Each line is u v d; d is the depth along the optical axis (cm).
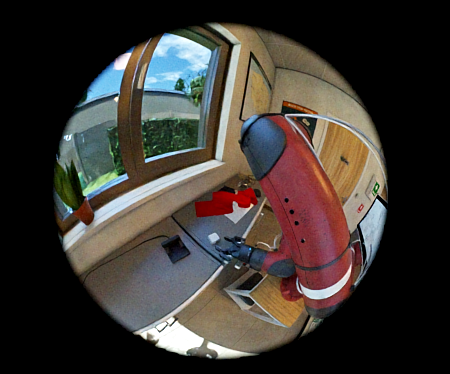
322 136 72.1
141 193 33.6
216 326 29.6
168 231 45.0
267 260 25.0
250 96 55.8
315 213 6.5
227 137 64.9
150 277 23.5
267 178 11.8
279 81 66.4
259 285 28.2
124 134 22.6
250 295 24.6
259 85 54.6
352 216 58.4
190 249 39.9
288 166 8.7
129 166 31.2
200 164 64.7
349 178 57.8
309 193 7.1
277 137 9.2
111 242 22.9
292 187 8.6
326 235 5.3
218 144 68.8
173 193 49.9
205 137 60.0
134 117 21.1
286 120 11.2
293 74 43.6
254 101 64.1
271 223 154.5
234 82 37.7
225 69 33.0
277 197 10.8
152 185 39.1
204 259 37.0
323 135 70.3
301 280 6.9
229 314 43.5
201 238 45.8
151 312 9.9
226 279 79.5
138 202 30.4
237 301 50.4
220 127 61.1
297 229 8.2
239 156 96.2
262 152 11.2
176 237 36.6
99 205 20.8
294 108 80.2
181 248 38.0
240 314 42.9
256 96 61.8
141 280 20.4
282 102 86.6
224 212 62.4
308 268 6.0
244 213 64.2
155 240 38.8
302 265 7.1
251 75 39.9
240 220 58.9
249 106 62.8
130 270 21.5
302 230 7.6
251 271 77.8
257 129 11.4
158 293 18.9
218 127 62.0
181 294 21.8
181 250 37.2
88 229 10.9
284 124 9.7
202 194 74.1
